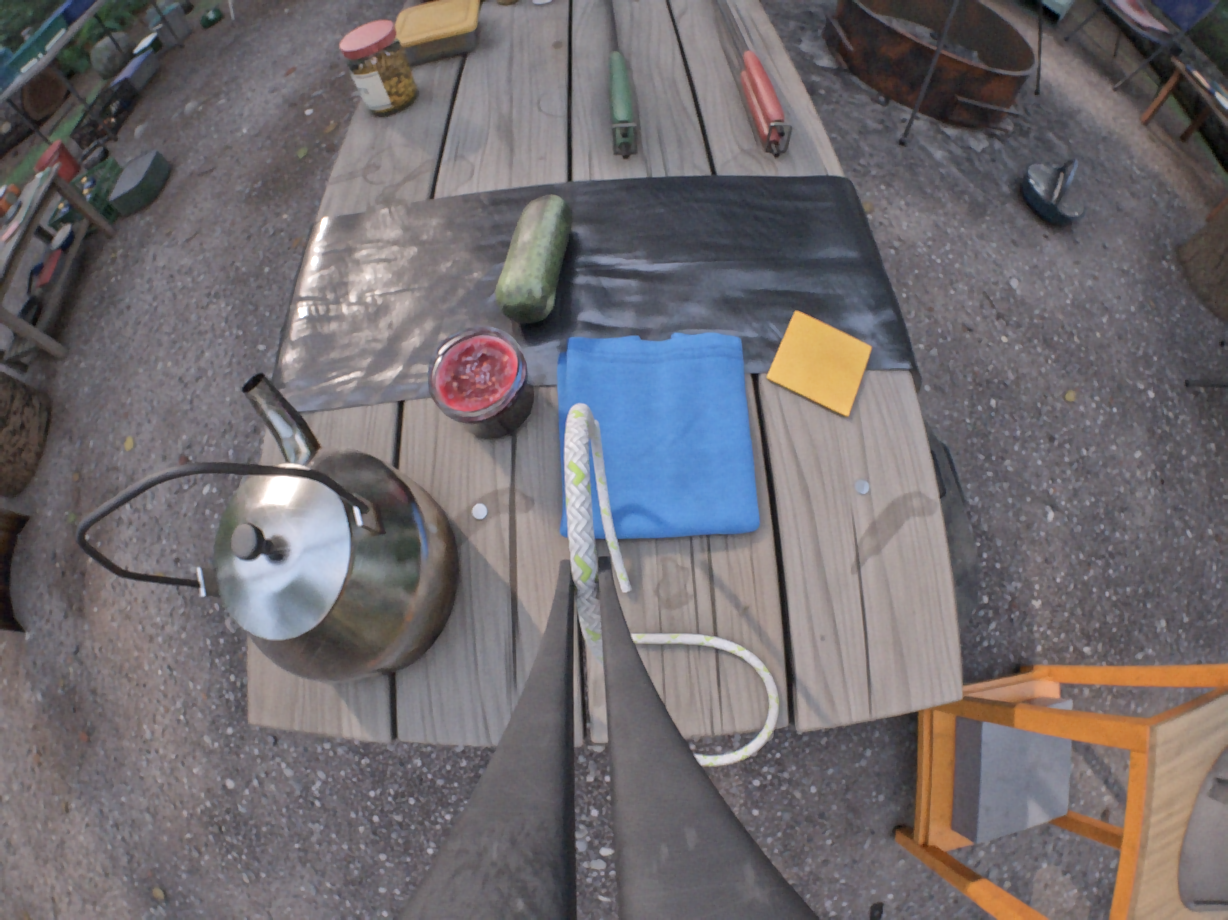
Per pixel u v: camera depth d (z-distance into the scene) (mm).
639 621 412
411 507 365
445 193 557
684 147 562
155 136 1898
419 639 370
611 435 447
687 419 446
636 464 437
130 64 2075
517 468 454
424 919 63
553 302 468
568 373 461
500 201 546
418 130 600
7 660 1103
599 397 459
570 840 82
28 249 1780
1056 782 727
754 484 430
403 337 498
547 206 473
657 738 98
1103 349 1269
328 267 529
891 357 466
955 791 825
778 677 394
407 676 405
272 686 403
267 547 292
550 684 114
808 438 451
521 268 452
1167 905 270
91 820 949
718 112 582
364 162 588
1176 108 1800
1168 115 1756
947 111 1515
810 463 444
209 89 1974
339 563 301
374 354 495
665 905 66
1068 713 516
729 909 64
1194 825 290
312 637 303
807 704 386
